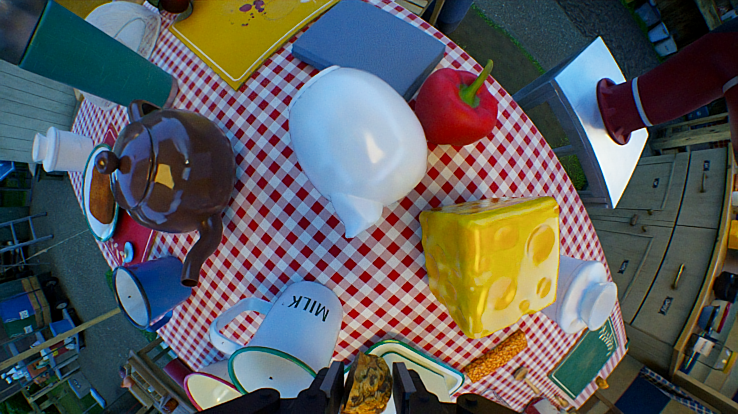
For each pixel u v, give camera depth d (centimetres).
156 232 21.0
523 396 24.6
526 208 10.6
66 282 103.5
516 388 24.2
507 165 20.6
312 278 21.8
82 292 103.7
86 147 18.1
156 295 15.5
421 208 21.1
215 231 16.3
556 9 78.9
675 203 30.5
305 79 19.7
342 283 21.9
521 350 21.6
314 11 18.2
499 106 19.9
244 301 17.1
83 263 100.0
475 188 20.9
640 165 52.8
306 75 19.6
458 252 11.9
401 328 22.4
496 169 20.7
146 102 12.6
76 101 67.2
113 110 19.2
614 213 60.6
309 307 16.5
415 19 18.8
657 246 34.0
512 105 19.9
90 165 18.2
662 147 76.5
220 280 21.9
